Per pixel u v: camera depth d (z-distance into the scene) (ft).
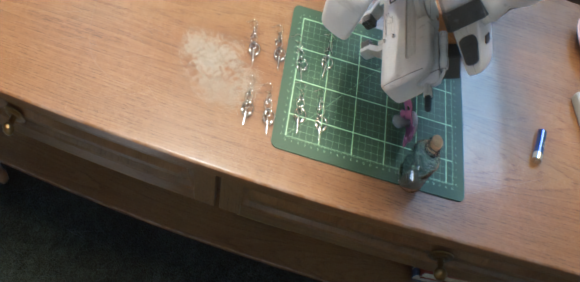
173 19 2.508
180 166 2.384
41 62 2.349
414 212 2.026
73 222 4.353
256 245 3.678
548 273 2.060
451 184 2.085
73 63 2.353
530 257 1.919
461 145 2.185
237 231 3.730
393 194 2.068
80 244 4.254
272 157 2.145
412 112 2.155
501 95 2.338
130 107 2.245
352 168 2.120
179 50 2.414
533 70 2.423
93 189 3.853
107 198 3.821
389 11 2.084
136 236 4.320
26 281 4.053
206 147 2.160
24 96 2.250
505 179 2.106
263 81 2.341
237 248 3.662
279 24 2.515
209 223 3.755
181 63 2.376
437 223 2.001
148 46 2.419
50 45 2.401
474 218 2.011
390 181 2.091
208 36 2.462
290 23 2.521
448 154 2.161
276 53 2.416
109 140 2.372
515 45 2.504
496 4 1.670
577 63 2.458
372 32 2.502
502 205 2.041
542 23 2.593
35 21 2.472
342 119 2.242
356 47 2.450
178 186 2.525
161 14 2.521
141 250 4.258
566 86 2.377
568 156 2.168
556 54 2.484
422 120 2.249
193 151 2.148
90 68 2.343
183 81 2.326
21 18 2.479
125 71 2.342
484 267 2.208
